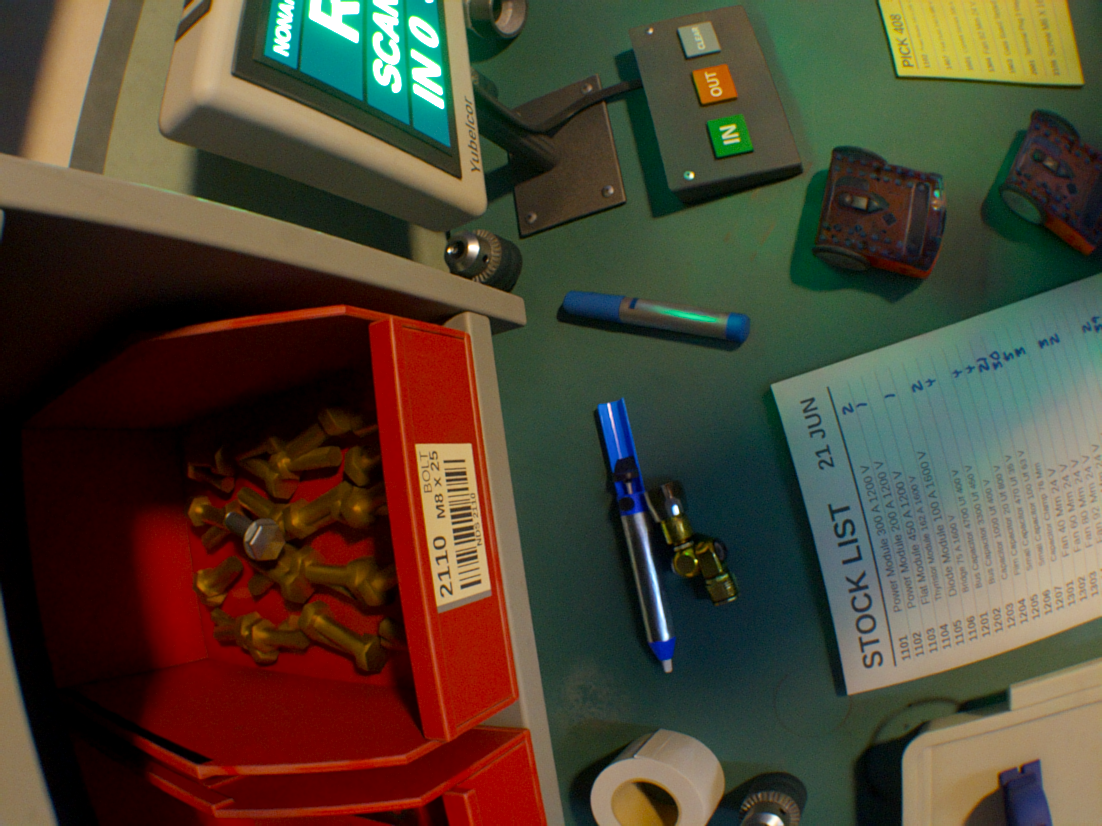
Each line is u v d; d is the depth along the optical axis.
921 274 0.354
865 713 0.380
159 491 0.283
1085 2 0.288
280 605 0.258
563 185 0.489
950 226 0.358
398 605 0.225
